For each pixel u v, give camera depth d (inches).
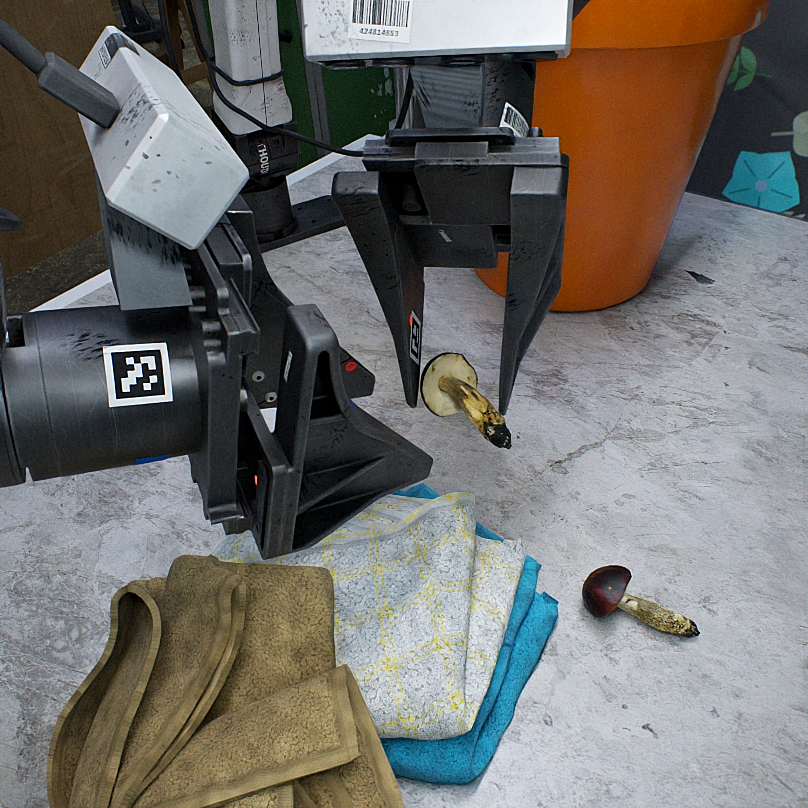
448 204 10.96
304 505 9.16
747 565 15.92
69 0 81.59
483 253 12.76
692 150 20.17
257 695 12.21
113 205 5.66
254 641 12.55
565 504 17.58
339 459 9.79
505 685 13.51
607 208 20.42
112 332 8.01
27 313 8.04
